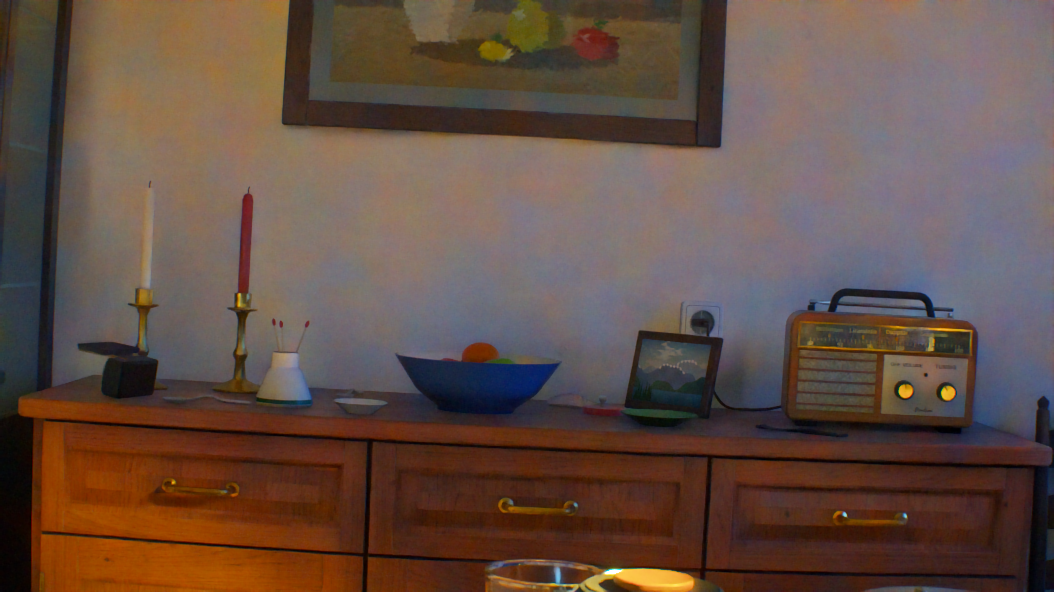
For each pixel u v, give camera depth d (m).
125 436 2.312
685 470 2.337
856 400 2.510
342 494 2.323
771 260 2.816
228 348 2.789
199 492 2.271
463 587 2.330
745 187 2.812
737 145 2.811
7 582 2.510
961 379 2.494
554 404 2.675
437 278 2.799
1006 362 2.832
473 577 2.330
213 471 2.321
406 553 2.327
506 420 2.399
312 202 2.790
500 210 2.800
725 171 2.811
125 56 2.775
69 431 2.309
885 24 2.815
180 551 2.317
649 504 2.337
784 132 2.813
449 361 2.408
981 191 2.825
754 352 2.817
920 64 2.818
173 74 2.779
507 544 2.331
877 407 2.508
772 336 2.818
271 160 2.786
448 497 2.328
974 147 2.824
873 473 2.346
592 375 2.809
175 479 2.316
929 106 2.820
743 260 2.814
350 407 2.356
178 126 2.780
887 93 2.817
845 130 2.816
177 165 2.781
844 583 2.347
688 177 2.809
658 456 2.336
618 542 2.336
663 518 2.342
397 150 2.793
